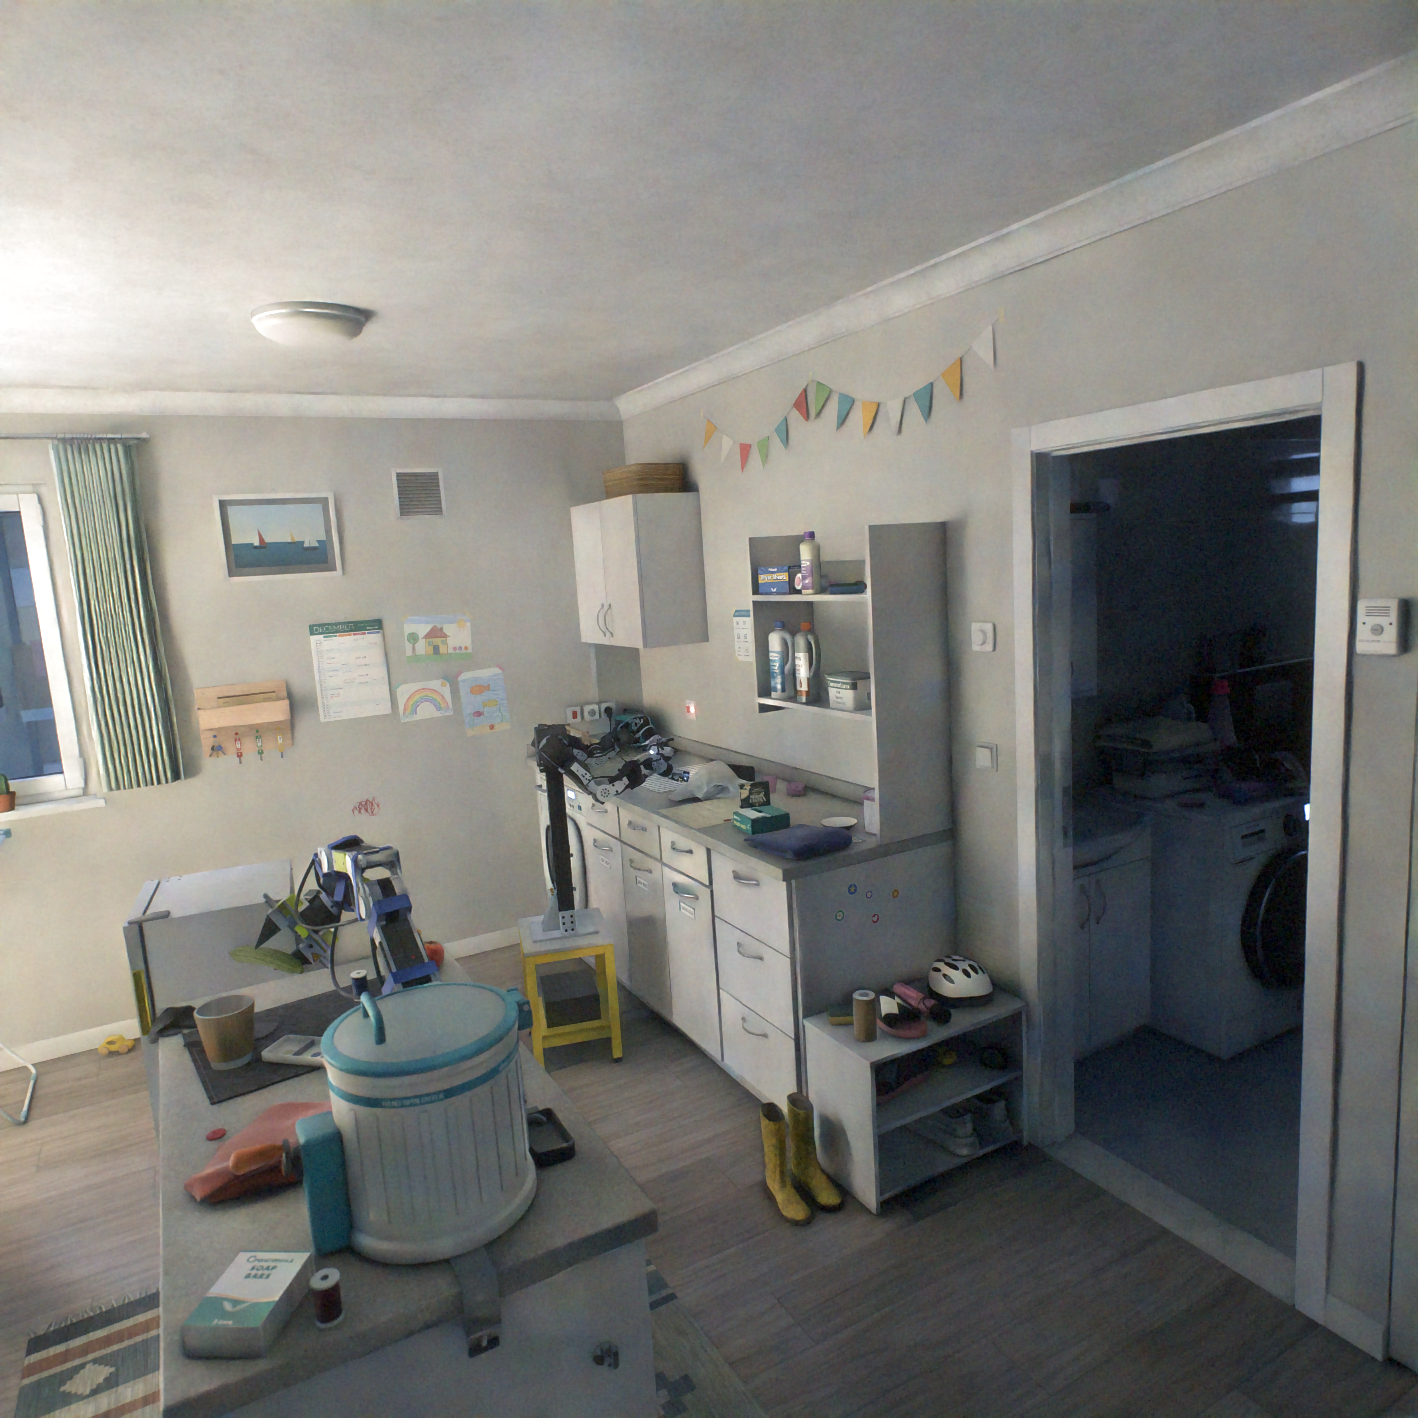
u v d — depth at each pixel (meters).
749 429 3.849
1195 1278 2.391
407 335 3.235
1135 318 2.328
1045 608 2.715
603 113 1.744
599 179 2.038
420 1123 1.250
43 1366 2.340
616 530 4.284
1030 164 2.106
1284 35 1.620
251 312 2.836
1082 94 1.789
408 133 1.773
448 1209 1.278
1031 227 2.485
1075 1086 3.261
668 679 4.759
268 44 1.454
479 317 3.067
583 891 4.356
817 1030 2.814
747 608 4.034
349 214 2.144
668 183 2.084
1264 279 2.056
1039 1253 2.508
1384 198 1.845
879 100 1.761
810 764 3.776
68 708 3.905
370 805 4.439
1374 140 1.847
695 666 4.498
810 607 3.617
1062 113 1.864
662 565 4.205
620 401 4.700
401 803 4.505
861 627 3.392
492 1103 1.306
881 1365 2.195
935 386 2.933
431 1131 1.257
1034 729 2.750
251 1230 1.372
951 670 3.029
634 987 3.968
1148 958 3.445
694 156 1.953
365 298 2.784
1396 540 1.901
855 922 2.955
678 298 2.994
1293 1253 2.453
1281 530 4.171
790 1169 2.917
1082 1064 3.395
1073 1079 2.984
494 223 2.255
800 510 3.619
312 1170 1.278
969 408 2.826
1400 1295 2.080
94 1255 2.732
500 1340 1.292
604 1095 3.391
